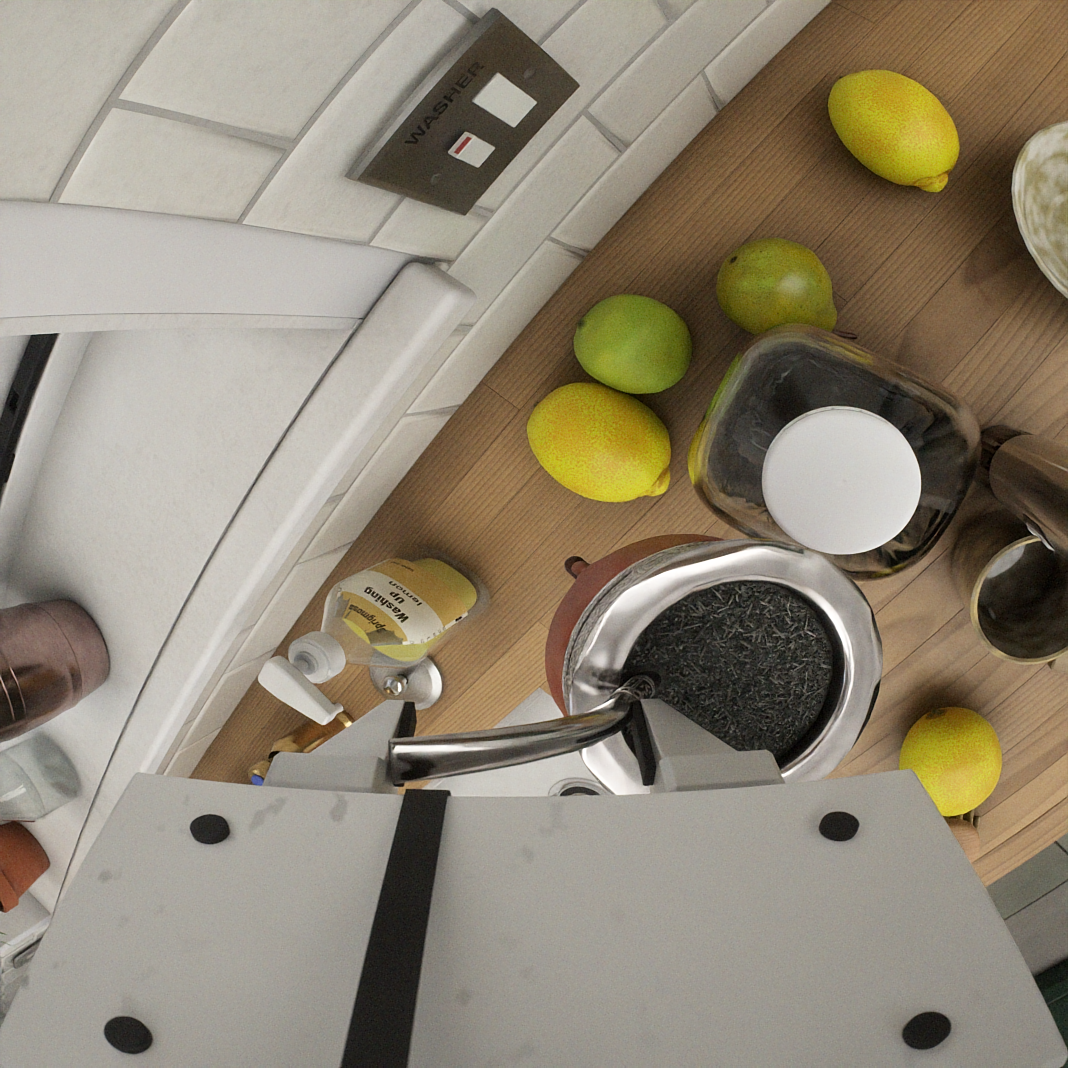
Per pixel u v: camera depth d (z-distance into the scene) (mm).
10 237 148
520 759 134
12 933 672
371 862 94
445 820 104
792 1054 59
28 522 483
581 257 476
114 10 107
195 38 134
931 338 419
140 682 472
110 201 164
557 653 202
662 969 75
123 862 88
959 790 410
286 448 374
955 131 330
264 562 400
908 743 445
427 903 82
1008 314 394
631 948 79
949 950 71
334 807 105
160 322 232
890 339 429
